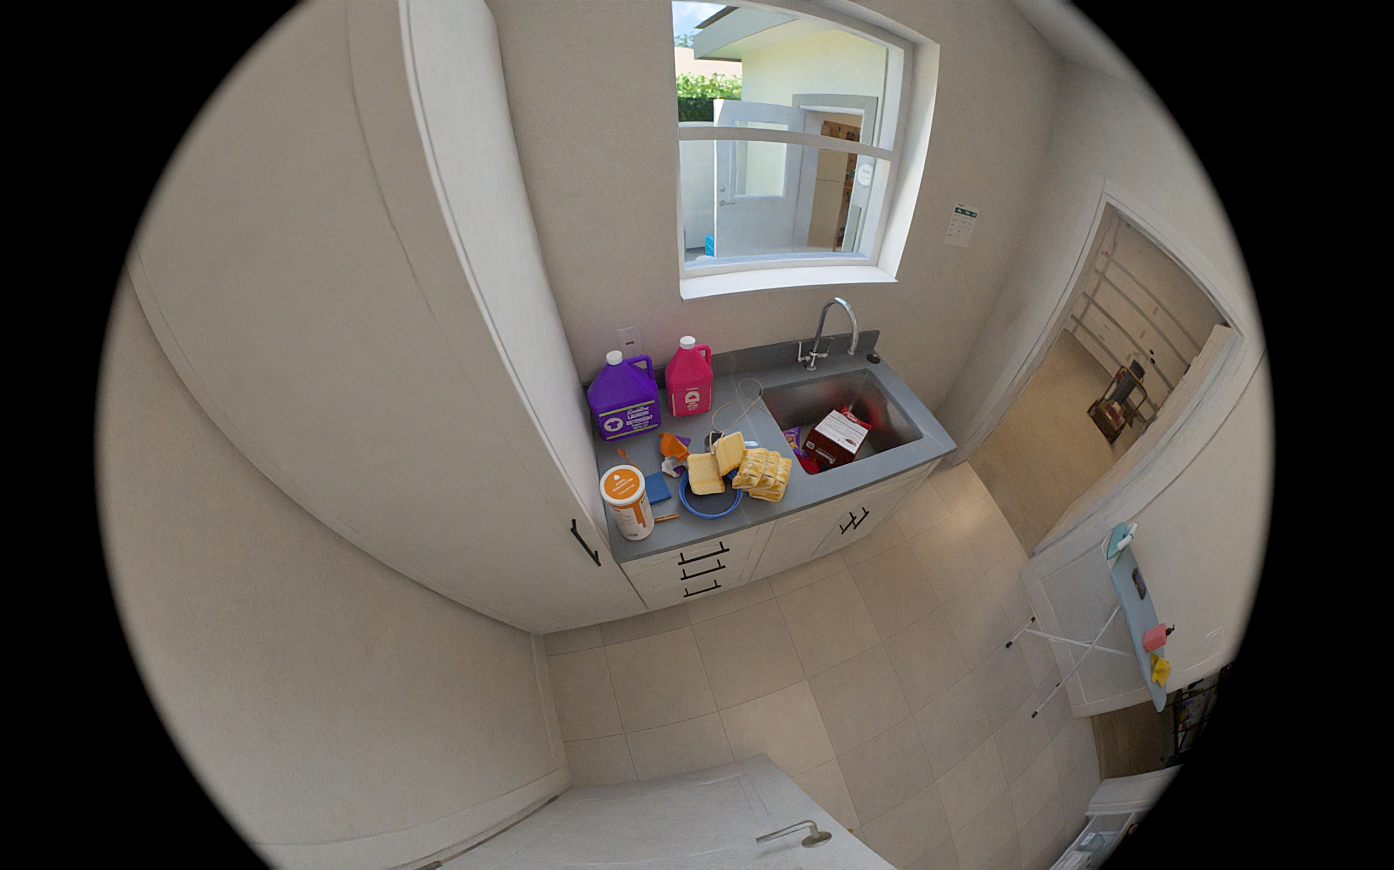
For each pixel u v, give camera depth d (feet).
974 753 2.979
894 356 4.964
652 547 2.919
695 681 4.556
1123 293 6.964
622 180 2.274
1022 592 4.624
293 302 0.659
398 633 1.987
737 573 4.589
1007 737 2.927
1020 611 4.396
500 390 1.325
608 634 5.047
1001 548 5.314
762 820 1.726
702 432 3.699
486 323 1.085
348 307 0.807
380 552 1.942
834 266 3.828
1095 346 10.117
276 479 1.105
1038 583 4.316
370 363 1.005
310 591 1.244
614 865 1.259
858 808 2.921
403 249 0.772
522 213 1.872
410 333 1.001
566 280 2.839
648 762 3.750
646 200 2.466
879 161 2.887
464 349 1.125
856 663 4.496
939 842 2.011
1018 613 4.384
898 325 4.422
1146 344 6.335
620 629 5.101
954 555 5.412
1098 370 9.641
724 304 3.523
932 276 3.790
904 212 3.080
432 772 1.476
